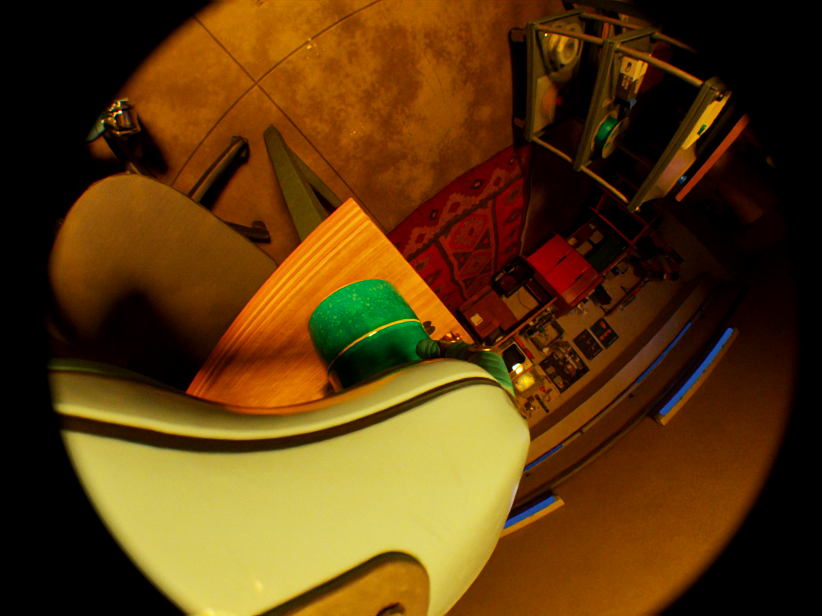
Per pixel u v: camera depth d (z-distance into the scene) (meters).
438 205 1.200
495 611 0.741
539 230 2.395
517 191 1.492
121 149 0.216
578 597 0.571
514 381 2.551
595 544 0.823
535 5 0.408
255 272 0.396
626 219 2.885
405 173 0.916
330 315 0.179
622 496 1.009
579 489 1.400
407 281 0.257
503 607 0.746
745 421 0.604
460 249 1.750
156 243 0.215
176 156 0.363
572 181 1.825
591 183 2.112
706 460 0.687
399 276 0.239
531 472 2.205
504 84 0.714
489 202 1.432
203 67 0.249
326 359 0.177
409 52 0.479
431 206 1.173
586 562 0.747
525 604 0.699
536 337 3.098
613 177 2.348
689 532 0.464
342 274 0.185
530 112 0.748
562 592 0.653
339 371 0.169
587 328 2.875
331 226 0.169
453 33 0.462
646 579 0.432
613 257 2.394
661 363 1.985
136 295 0.237
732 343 1.098
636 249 2.691
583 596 0.560
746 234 1.401
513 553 1.174
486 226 1.678
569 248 2.525
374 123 0.652
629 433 1.530
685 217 1.965
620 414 1.904
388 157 0.804
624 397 2.019
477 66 0.603
